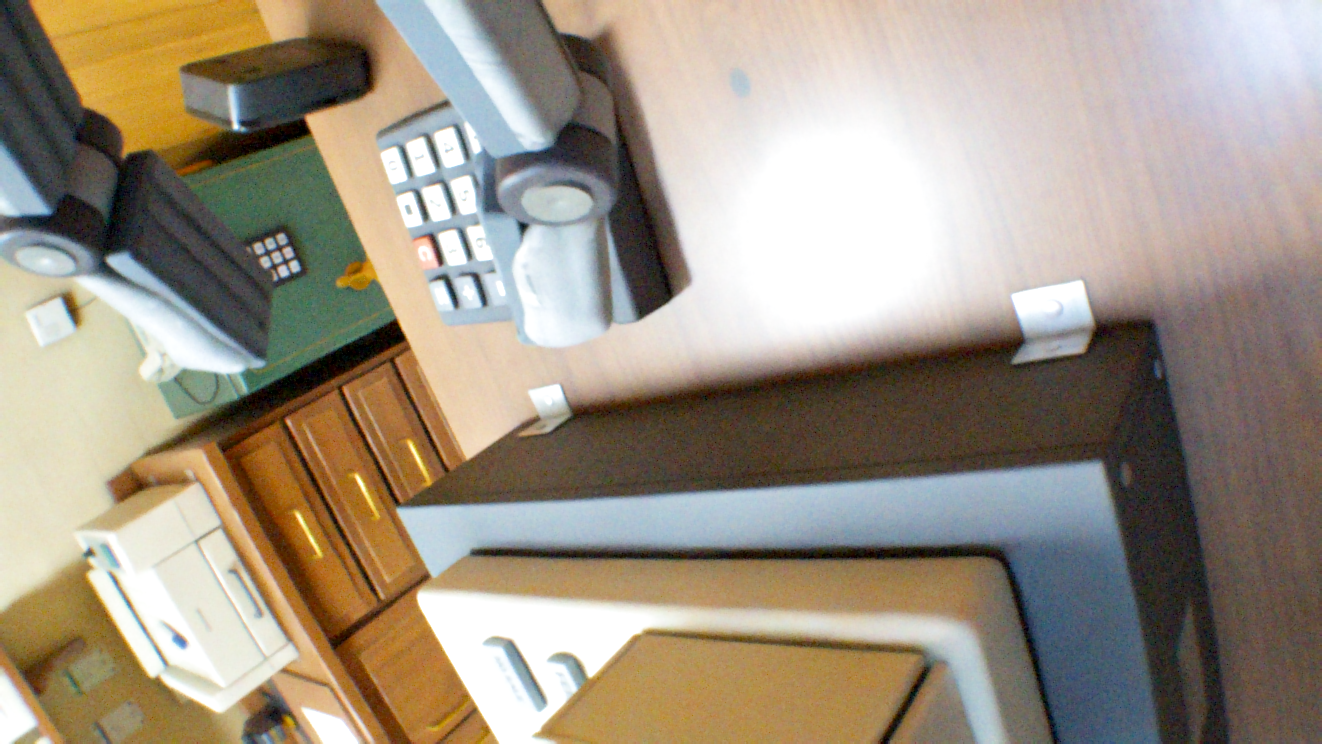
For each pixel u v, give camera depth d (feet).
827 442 1.178
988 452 0.953
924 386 1.222
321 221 5.744
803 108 1.266
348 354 7.306
